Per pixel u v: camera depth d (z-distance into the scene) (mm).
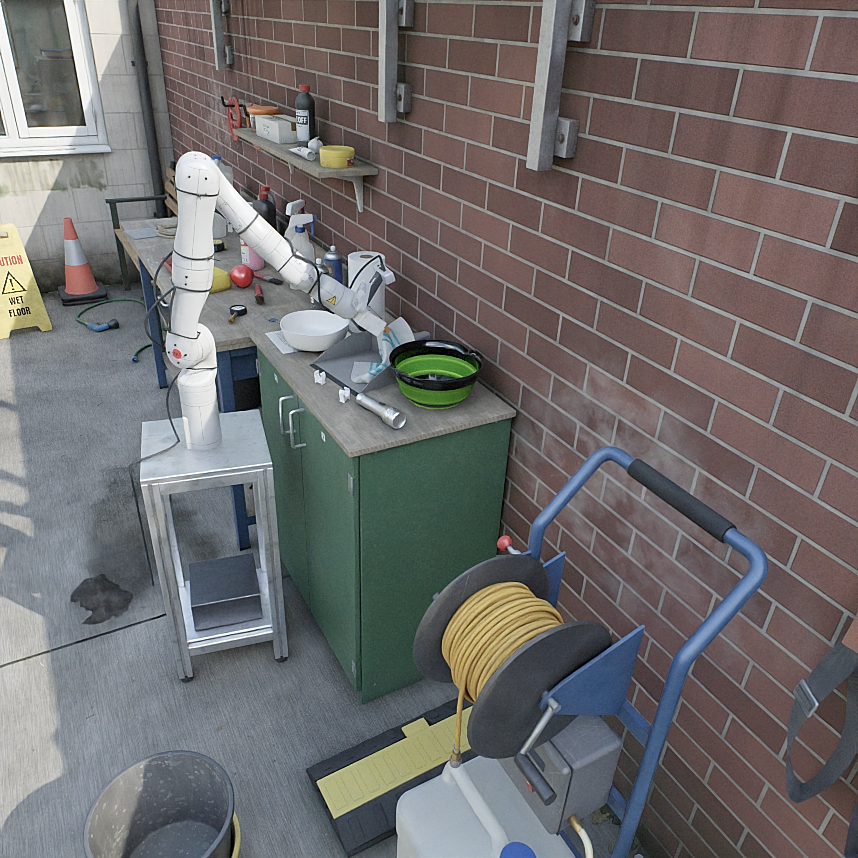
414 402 1821
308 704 2105
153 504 1824
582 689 1057
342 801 1756
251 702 2102
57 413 3495
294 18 2578
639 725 1114
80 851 1710
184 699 2099
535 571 1156
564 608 1863
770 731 1339
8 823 1759
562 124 1438
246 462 1863
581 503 1702
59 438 3299
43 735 1974
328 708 2096
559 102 1429
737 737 1417
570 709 1067
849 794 1214
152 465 1831
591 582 1735
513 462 1928
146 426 1996
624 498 1562
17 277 4197
